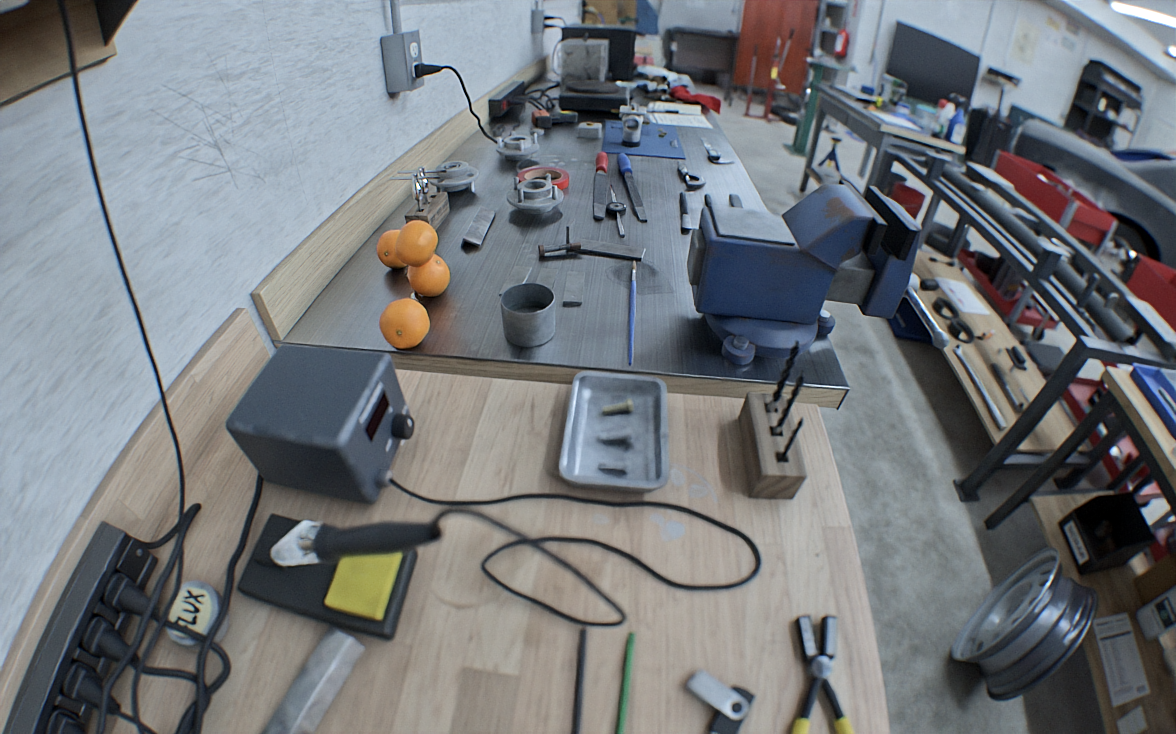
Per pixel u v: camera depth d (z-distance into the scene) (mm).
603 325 592
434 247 571
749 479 419
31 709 144
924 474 1468
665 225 805
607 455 444
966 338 1737
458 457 440
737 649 312
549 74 2047
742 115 5278
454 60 1050
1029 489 1104
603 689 292
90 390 285
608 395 499
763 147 4239
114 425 314
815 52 3493
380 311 607
